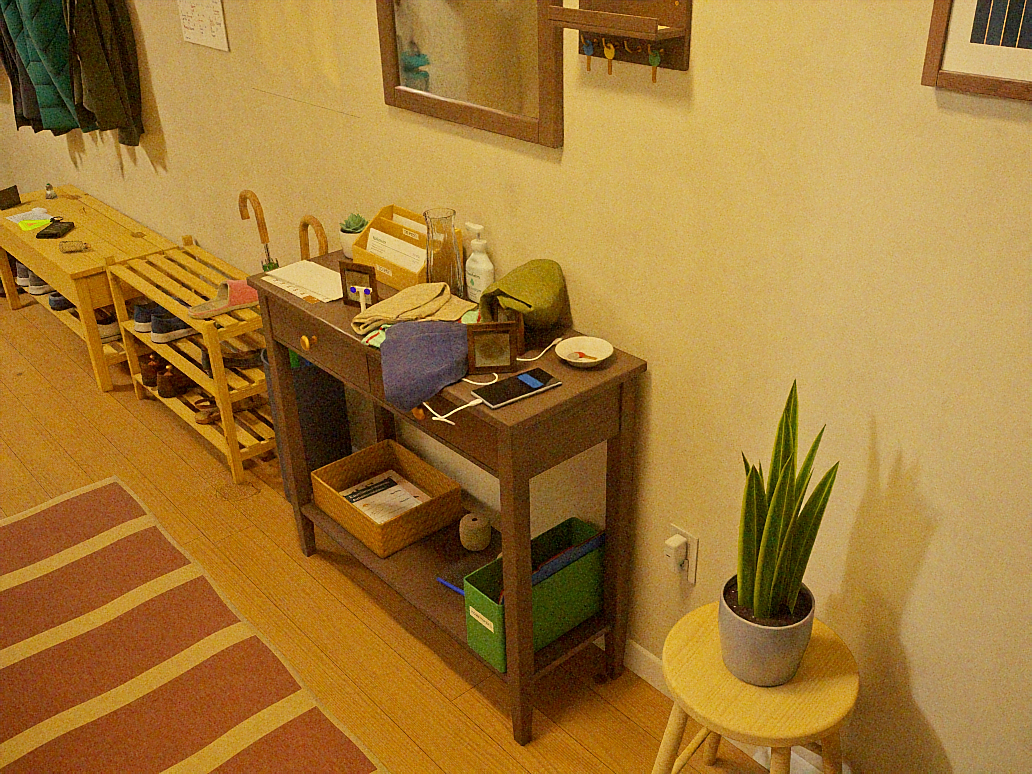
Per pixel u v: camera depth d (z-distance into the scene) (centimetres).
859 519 162.1
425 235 218.4
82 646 236.2
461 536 237.4
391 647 233.9
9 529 278.3
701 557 195.0
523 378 179.0
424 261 214.9
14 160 481.9
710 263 168.0
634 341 188.9
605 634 218.5
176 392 325.4
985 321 134.4
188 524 279.6
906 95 132.3
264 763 204.1
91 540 273.3
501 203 205.6
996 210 128.3
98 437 323.5
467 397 175.1
